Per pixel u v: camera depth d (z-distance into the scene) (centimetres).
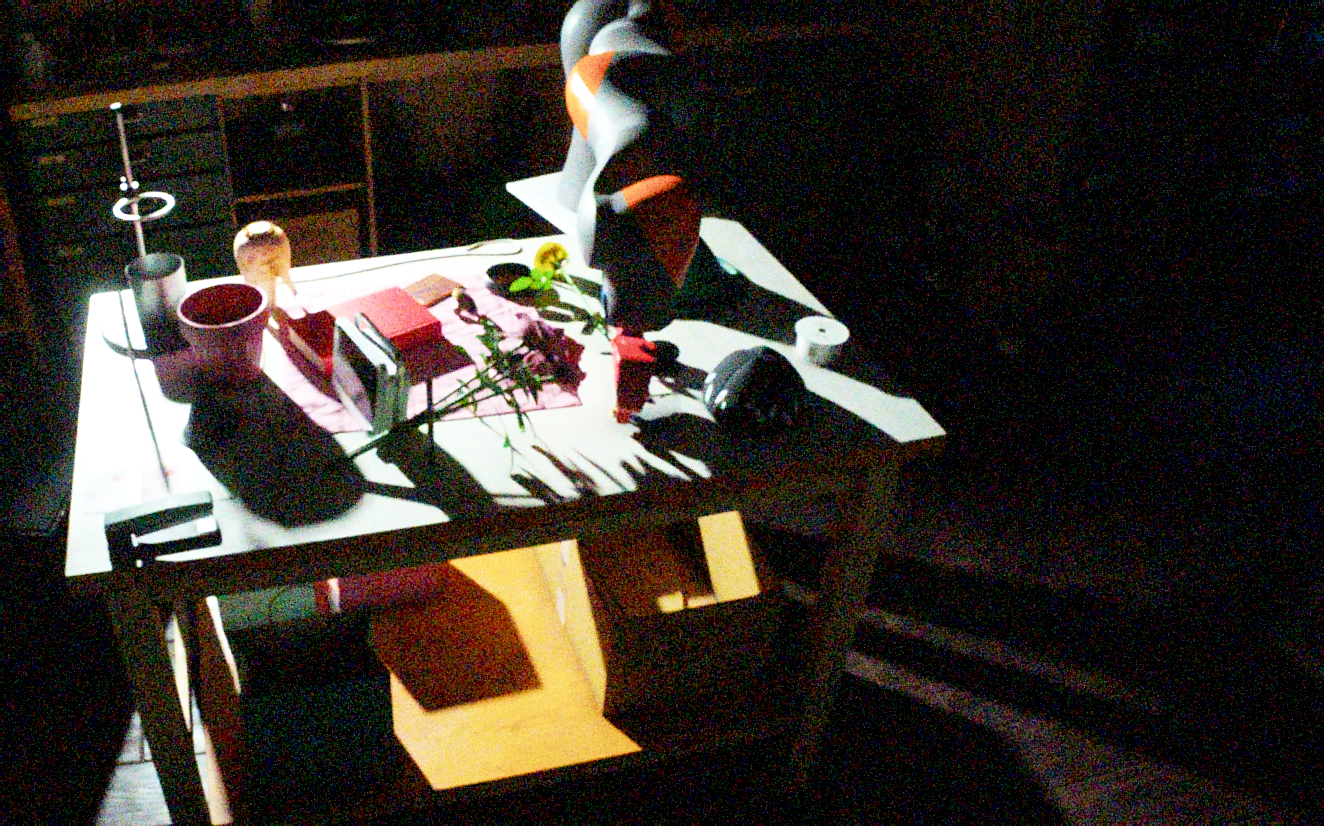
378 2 332.1
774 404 150.8
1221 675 209.3
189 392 171.0
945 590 239.3
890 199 372.7
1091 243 301.0
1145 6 283.9
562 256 192.1
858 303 349.2
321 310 182.0
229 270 335.1
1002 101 304.1
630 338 153.4
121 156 180.1
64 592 224.3
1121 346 317.3
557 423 158.0
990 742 202.9
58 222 317.9
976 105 316.6
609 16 203.0
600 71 169.2
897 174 336.4
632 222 140.8
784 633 233.7
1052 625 226.6
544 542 155.0
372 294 185.4
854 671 222.5
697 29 312.1
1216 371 302.1
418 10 307.4
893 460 149.7
